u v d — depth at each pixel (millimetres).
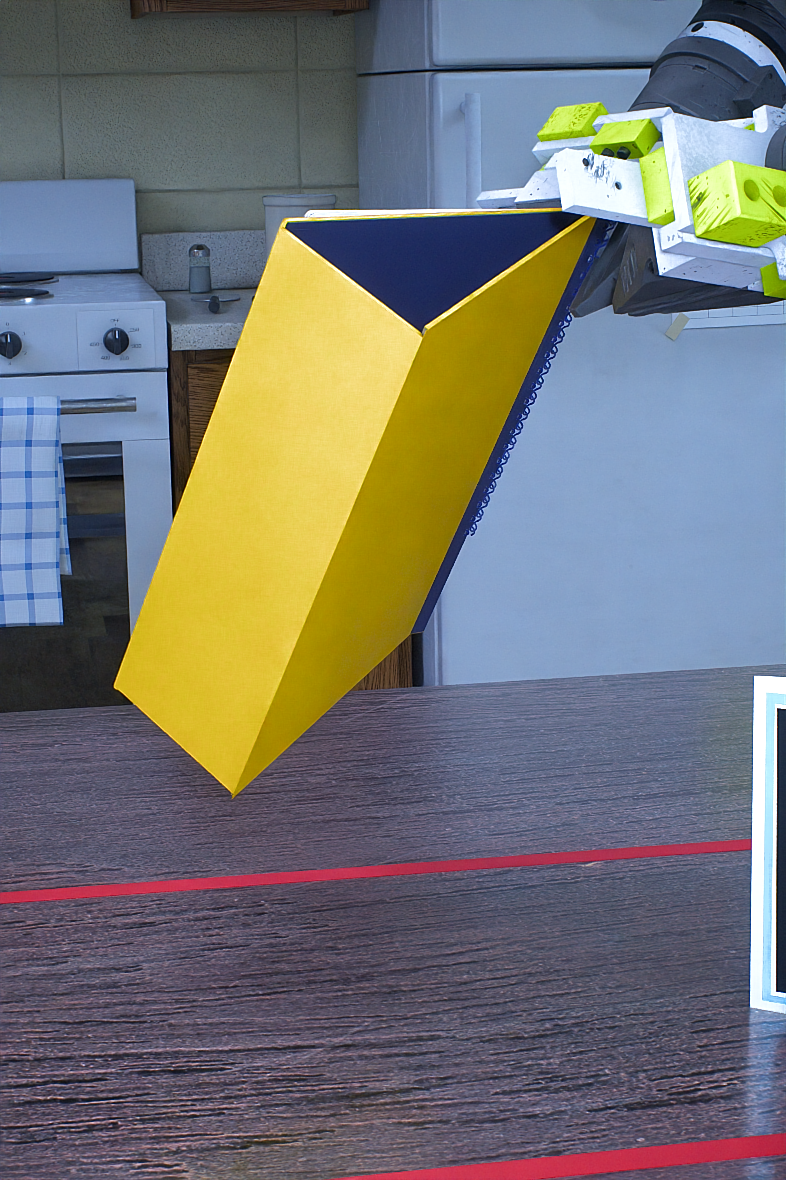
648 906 1090
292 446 921
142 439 3489
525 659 3553
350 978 1009
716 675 1515
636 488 3528
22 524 3412
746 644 3608
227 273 4099
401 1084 900
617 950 1035
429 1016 966
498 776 1302
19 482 3399
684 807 1239
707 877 1129
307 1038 946
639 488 3529
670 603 3574
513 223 975
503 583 3523
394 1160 836
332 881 1134
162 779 1309
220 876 1144
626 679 1510
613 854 1164
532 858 1160
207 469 954
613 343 3477
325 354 898
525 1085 897
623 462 3517
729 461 3544
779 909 952
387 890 1119
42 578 3435
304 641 959
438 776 1304
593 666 3573
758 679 938
